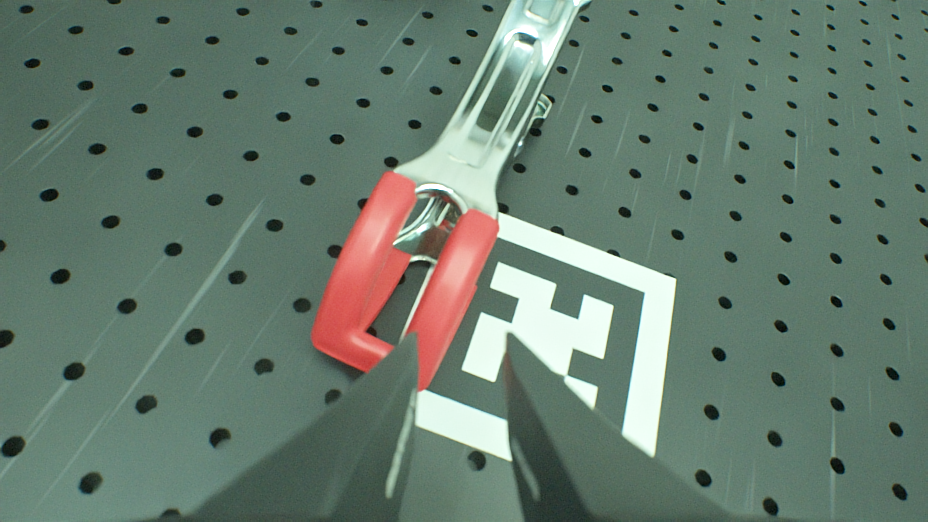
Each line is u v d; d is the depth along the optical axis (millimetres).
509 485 195
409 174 183
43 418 178
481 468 203
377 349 180
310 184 252
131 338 196
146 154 236
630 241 262
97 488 182
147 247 215
